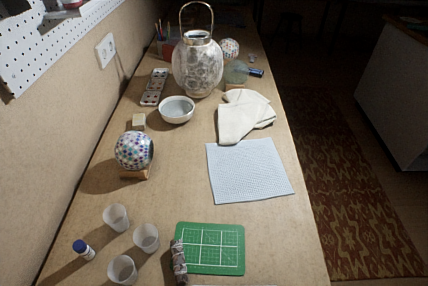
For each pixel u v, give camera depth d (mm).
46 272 509
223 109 931
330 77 2686
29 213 505
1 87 428
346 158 1783
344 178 1646
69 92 663
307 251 567
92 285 496
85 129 764
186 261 546
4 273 437
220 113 909
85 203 649
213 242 582
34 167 524
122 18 1022
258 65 1250
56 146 609
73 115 690
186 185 707
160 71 1180
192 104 919
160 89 1043
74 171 699
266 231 607
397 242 1295
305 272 530
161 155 789
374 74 1938
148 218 626
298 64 2884
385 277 1159
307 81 2597
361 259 1231
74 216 617
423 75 1427
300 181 723
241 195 683
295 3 3196
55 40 552
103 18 842
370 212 1446
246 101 956
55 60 559
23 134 488
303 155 1802
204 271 530
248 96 994
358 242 1305
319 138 1940
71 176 682
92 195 669
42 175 552
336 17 3302
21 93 454
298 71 2754
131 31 1149
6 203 443
